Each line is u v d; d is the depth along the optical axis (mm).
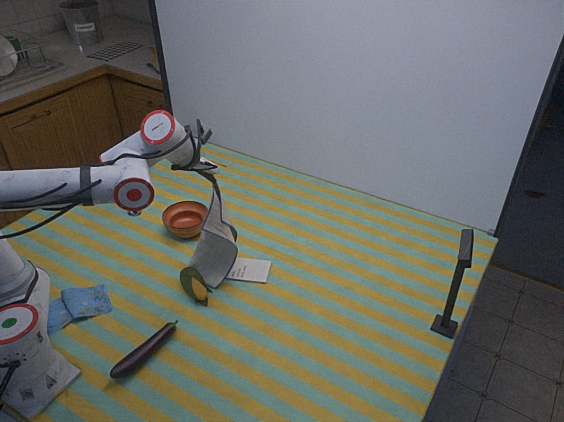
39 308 1219
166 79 2212
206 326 1418
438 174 1737
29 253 1677
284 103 1935
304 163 2038
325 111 1852
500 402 2024
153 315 1453
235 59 1955
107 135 2709
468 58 1490
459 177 1701
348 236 1735
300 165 2055
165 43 2113
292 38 1770
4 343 1101
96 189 982
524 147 1517
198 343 1371
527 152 1520
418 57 1566
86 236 1746
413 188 1820
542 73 1410
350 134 1844
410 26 1531
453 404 2014
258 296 1508
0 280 1185
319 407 1217
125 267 1617
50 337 1396
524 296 2480
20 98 2197
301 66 1808
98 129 2646
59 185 960
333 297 1503
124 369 1258
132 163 1029
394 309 1465
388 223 1793
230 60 1971
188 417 1199
